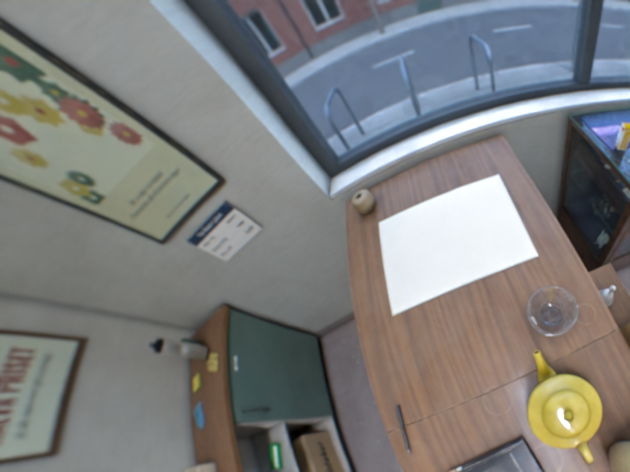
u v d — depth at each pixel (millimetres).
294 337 1117
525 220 730
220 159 286
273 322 997
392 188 765
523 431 551
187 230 313
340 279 1118
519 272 676
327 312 1279
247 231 517
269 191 492
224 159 296
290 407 871
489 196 755
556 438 456
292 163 487
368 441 1263
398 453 510
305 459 875
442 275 665
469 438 538
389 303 633
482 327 626
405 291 646
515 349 612
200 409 425
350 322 1507
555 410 447
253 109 275
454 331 619
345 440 1242
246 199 439
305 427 1130
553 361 607
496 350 609
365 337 599
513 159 814
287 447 742
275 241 658
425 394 565
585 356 613
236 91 210
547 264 687
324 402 1173
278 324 1042
